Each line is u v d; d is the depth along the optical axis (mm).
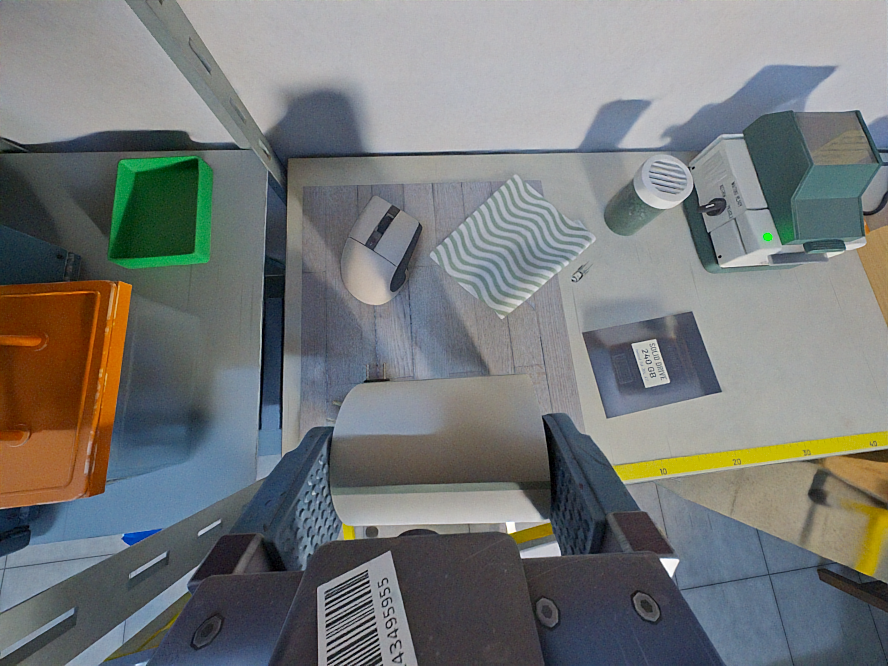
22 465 193
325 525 97
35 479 192
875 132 456
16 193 330
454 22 269
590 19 277
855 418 375
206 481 286
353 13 256
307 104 330
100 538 994
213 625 51
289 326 343
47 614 129
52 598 131
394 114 352
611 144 430
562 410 346
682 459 347
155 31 246
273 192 461
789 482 734
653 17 280
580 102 359
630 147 439
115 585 157
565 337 366
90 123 328
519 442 98
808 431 366
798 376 381
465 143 403
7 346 207
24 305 214
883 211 450
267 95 317
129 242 325
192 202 341
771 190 336
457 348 352
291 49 278
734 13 283
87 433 200
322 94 321
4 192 329
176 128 343
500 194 398
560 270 386
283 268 702
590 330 372
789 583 1137
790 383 378
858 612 1135
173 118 331
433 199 391
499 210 394
